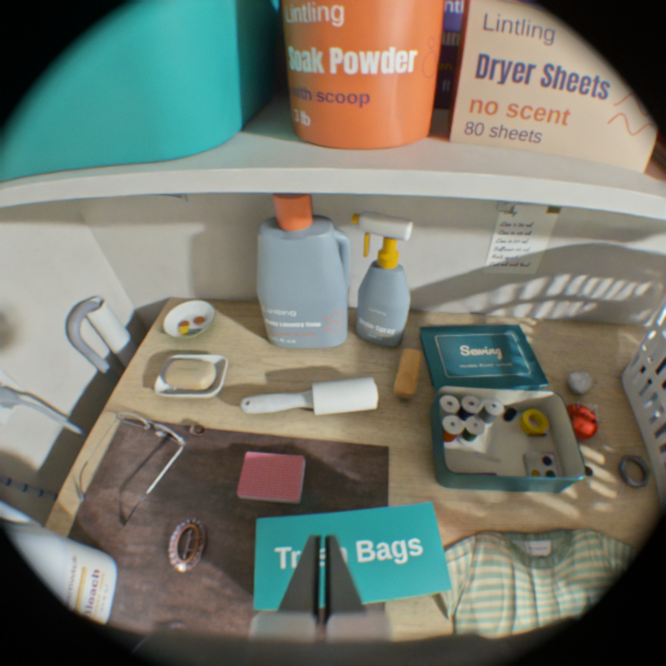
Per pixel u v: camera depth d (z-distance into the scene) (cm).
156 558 40.6
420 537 33.9
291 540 34.3
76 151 25.2
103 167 26.8
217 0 19.5
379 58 20.9
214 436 52.9
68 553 31.4
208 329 69.5
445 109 34.4
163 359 64.4
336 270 52.9
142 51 18.9
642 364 50.7
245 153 26.4
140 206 60.2
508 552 39.7
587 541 39.3
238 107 28.2
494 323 67.9
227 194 56.8
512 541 40.5
